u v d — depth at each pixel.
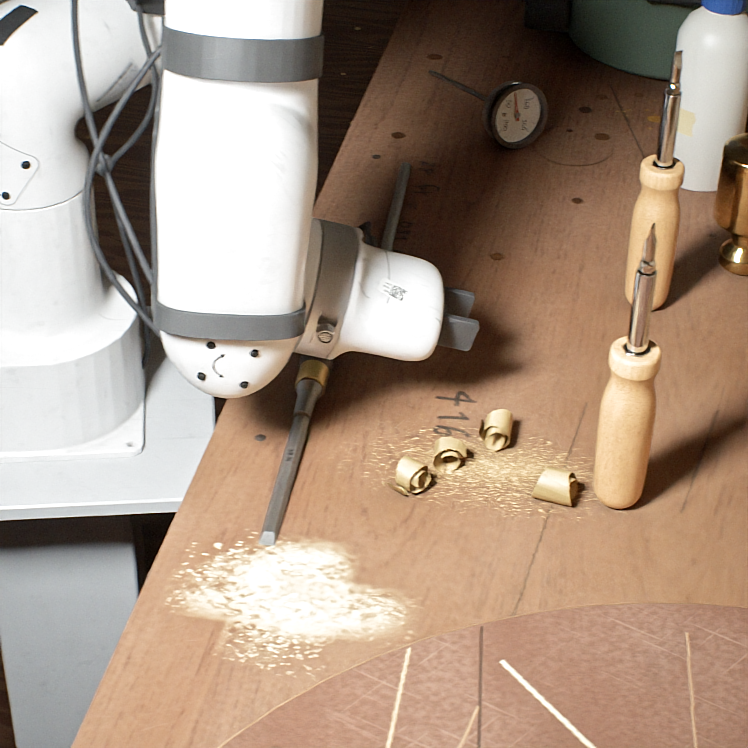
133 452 1.137
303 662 0.888
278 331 0.910
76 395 1.114
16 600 1.225
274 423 1.043
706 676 0.853
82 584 1.221
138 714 0.858
